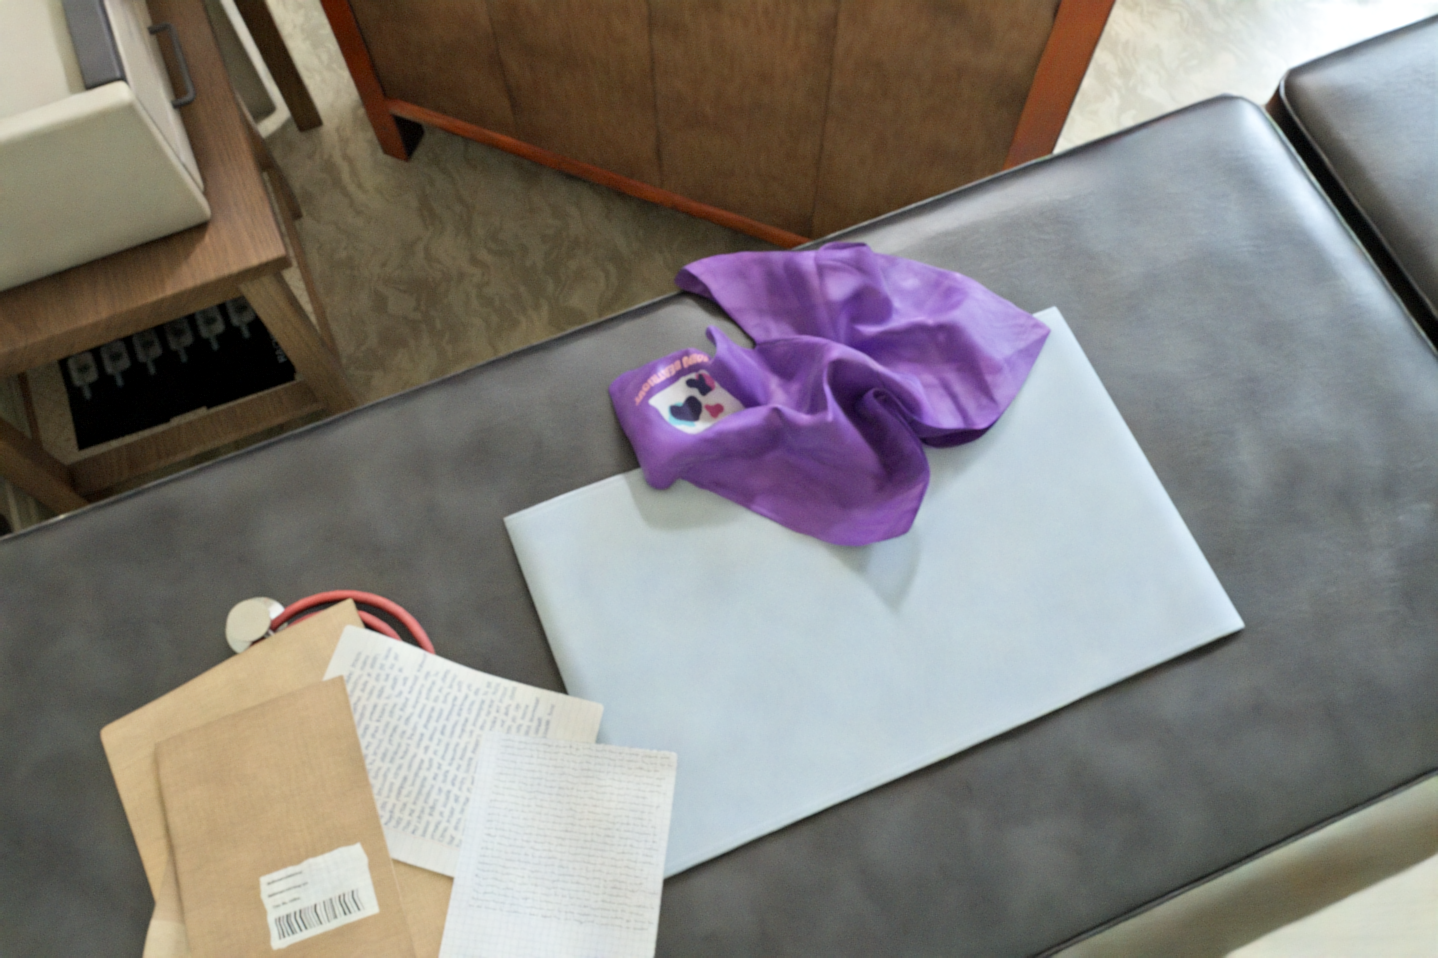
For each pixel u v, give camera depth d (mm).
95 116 1145
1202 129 1120
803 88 1460
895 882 881
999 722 919
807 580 962
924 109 1412
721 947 866
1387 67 1141
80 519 992
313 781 882
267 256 1325
